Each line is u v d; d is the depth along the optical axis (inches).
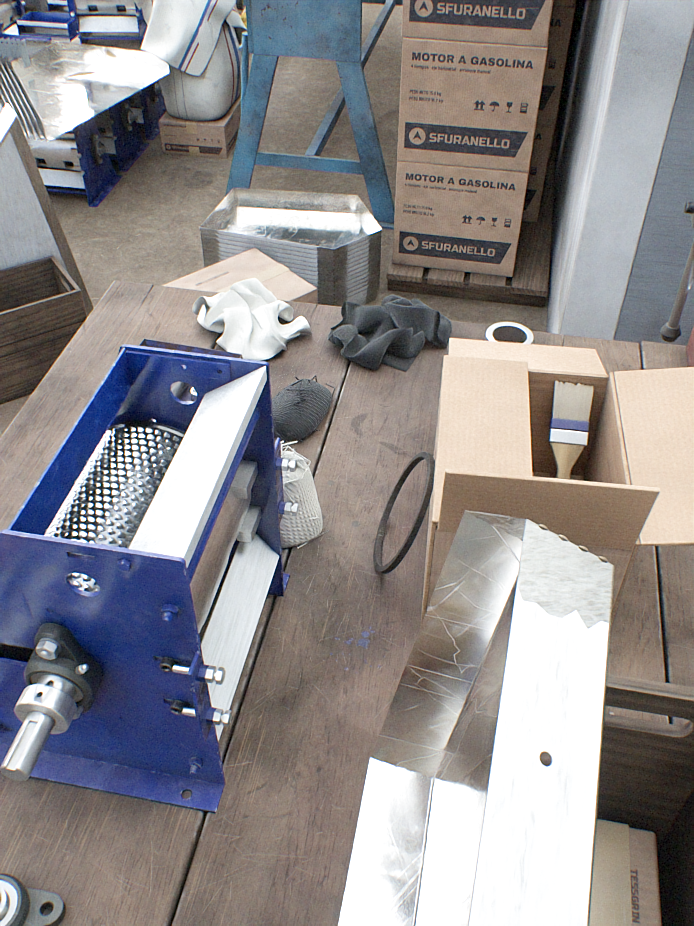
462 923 27.43
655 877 29.75
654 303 92.76
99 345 59.42
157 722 34.28
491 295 123.70
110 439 37.14
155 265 130.58
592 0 118.04
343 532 47.39
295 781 37.15
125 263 130.90
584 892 19.18
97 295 124.59
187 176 151.75
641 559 46.25
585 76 111.50
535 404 47.12
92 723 35.34
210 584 34.89
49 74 144.86
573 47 149.00
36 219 105.22
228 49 150.17
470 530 33.52
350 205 124.82
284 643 42.18
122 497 34.26
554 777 20.24
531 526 23.54
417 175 115.02
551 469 50.13
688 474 39.20
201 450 32.18
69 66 147.57
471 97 107.16
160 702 33.19
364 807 36.16
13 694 34.94
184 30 142.55
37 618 30.84
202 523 28.82
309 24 121.80
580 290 93.35
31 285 109.89
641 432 41.66
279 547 41.70
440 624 35.02
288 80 184.32
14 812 36.05
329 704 39.82
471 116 108.70
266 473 38.48
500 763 19.93
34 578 29.21
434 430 53.50
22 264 107.94
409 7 101.79
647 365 58.47
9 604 30.56
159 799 36.35
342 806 36.38
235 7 219.12
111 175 149.75
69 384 56.34
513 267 121.15
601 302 93.84
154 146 160.32
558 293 106.38
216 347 59.41
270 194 125.08
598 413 47.03
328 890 33.96
